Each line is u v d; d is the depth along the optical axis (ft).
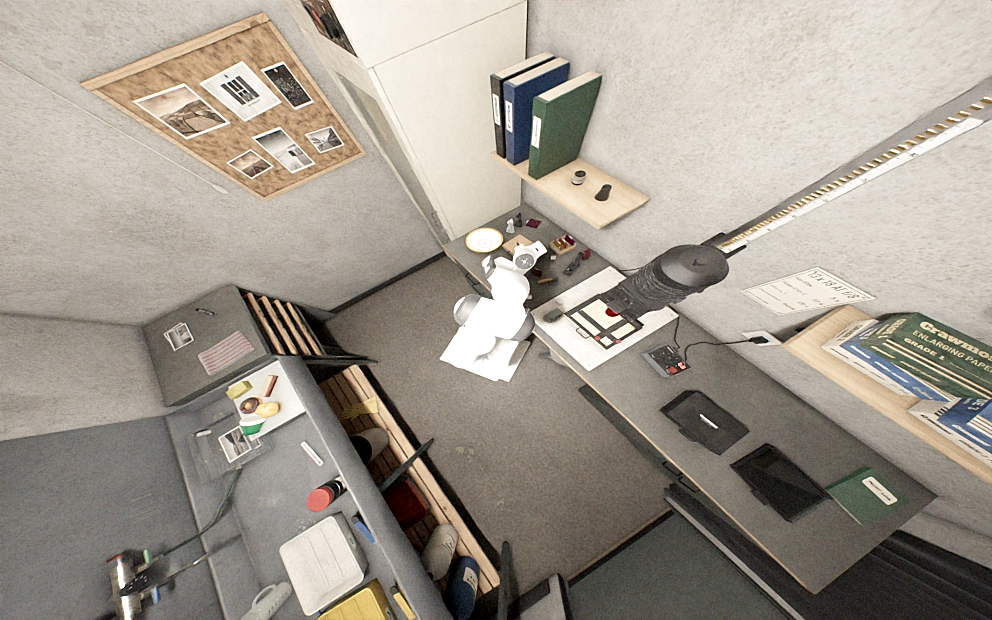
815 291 2.061
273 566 3.248
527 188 4.238
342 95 3.127
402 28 1.814
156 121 2.529
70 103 2.210
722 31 1.443
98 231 3.063
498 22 2.078
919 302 1.653
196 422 3.982
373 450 4.602
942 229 1.373
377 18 1.708
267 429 3.561
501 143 2.818
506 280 1.868
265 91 2.736
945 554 2.506
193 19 2.161
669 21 1.572
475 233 4.327
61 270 3.211
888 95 1.206
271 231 4.210
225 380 4.091
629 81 1.973
